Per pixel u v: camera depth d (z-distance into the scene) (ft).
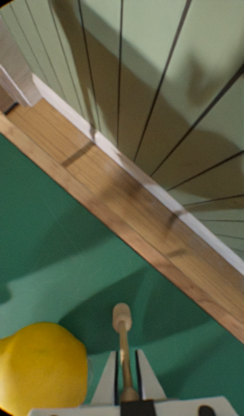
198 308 0.712
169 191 2.487
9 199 0.669
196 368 0.701
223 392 0.706
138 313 0.691
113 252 0.693
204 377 0.702
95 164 2.997
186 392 0.693
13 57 2.184
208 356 0.707
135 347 0.684
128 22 0.875
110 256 0.692
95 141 2.907
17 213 0.669
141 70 1.066
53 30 1.362
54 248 0.675
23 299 0.657
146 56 0.962
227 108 0.879
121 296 0.688
